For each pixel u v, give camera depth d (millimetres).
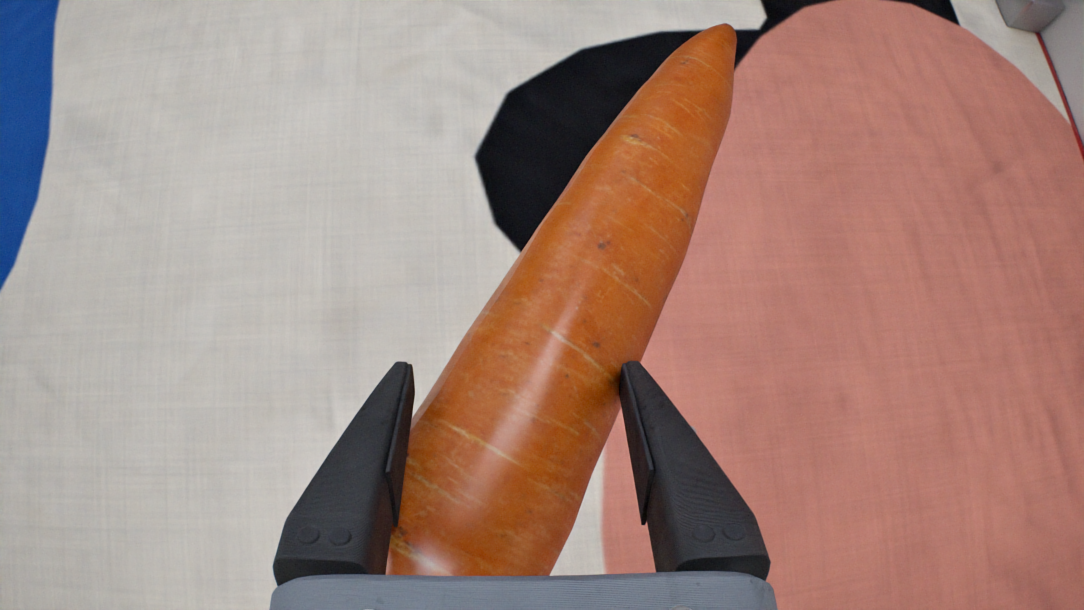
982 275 383
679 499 152
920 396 359
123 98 360
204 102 364
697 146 229
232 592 301
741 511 148
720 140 241
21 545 293
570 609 121
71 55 365
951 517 343
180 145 356
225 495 313
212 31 376
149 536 303
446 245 355
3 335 319
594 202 215
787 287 367
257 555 307
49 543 295
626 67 393
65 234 337
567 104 383
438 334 343
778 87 401
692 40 249
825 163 390
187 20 377
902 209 388
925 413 357
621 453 336
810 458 344
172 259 339
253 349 332
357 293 344
